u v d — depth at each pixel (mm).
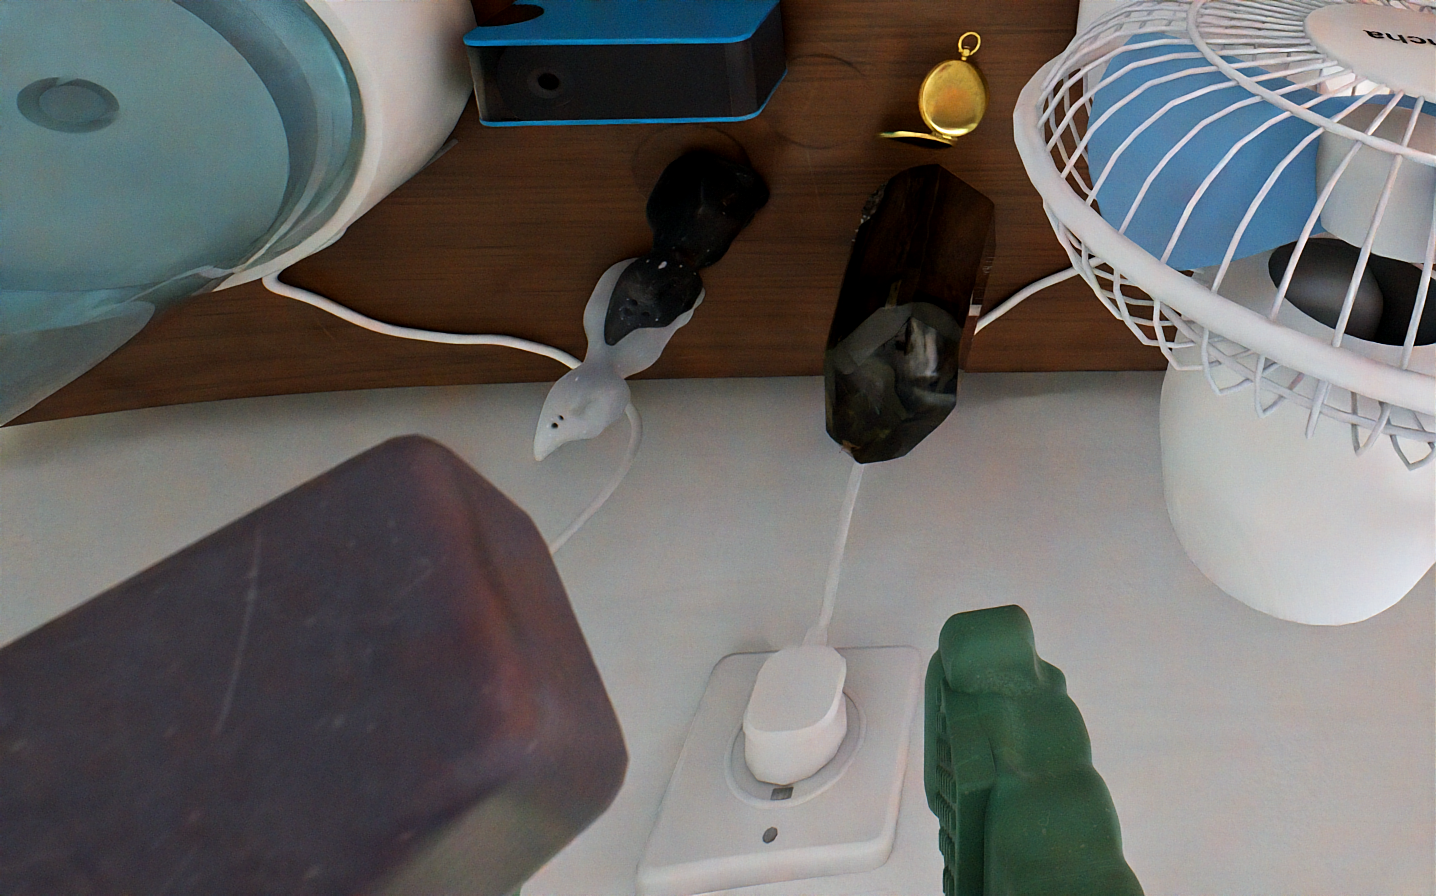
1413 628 532
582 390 519
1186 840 443
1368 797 460
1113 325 646
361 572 74
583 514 551
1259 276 369
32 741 71
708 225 551
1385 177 334
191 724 70
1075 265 319
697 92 513
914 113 596
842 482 605
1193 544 372
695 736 467
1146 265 272
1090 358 653
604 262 614
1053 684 204
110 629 73
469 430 638
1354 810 456
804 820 438
